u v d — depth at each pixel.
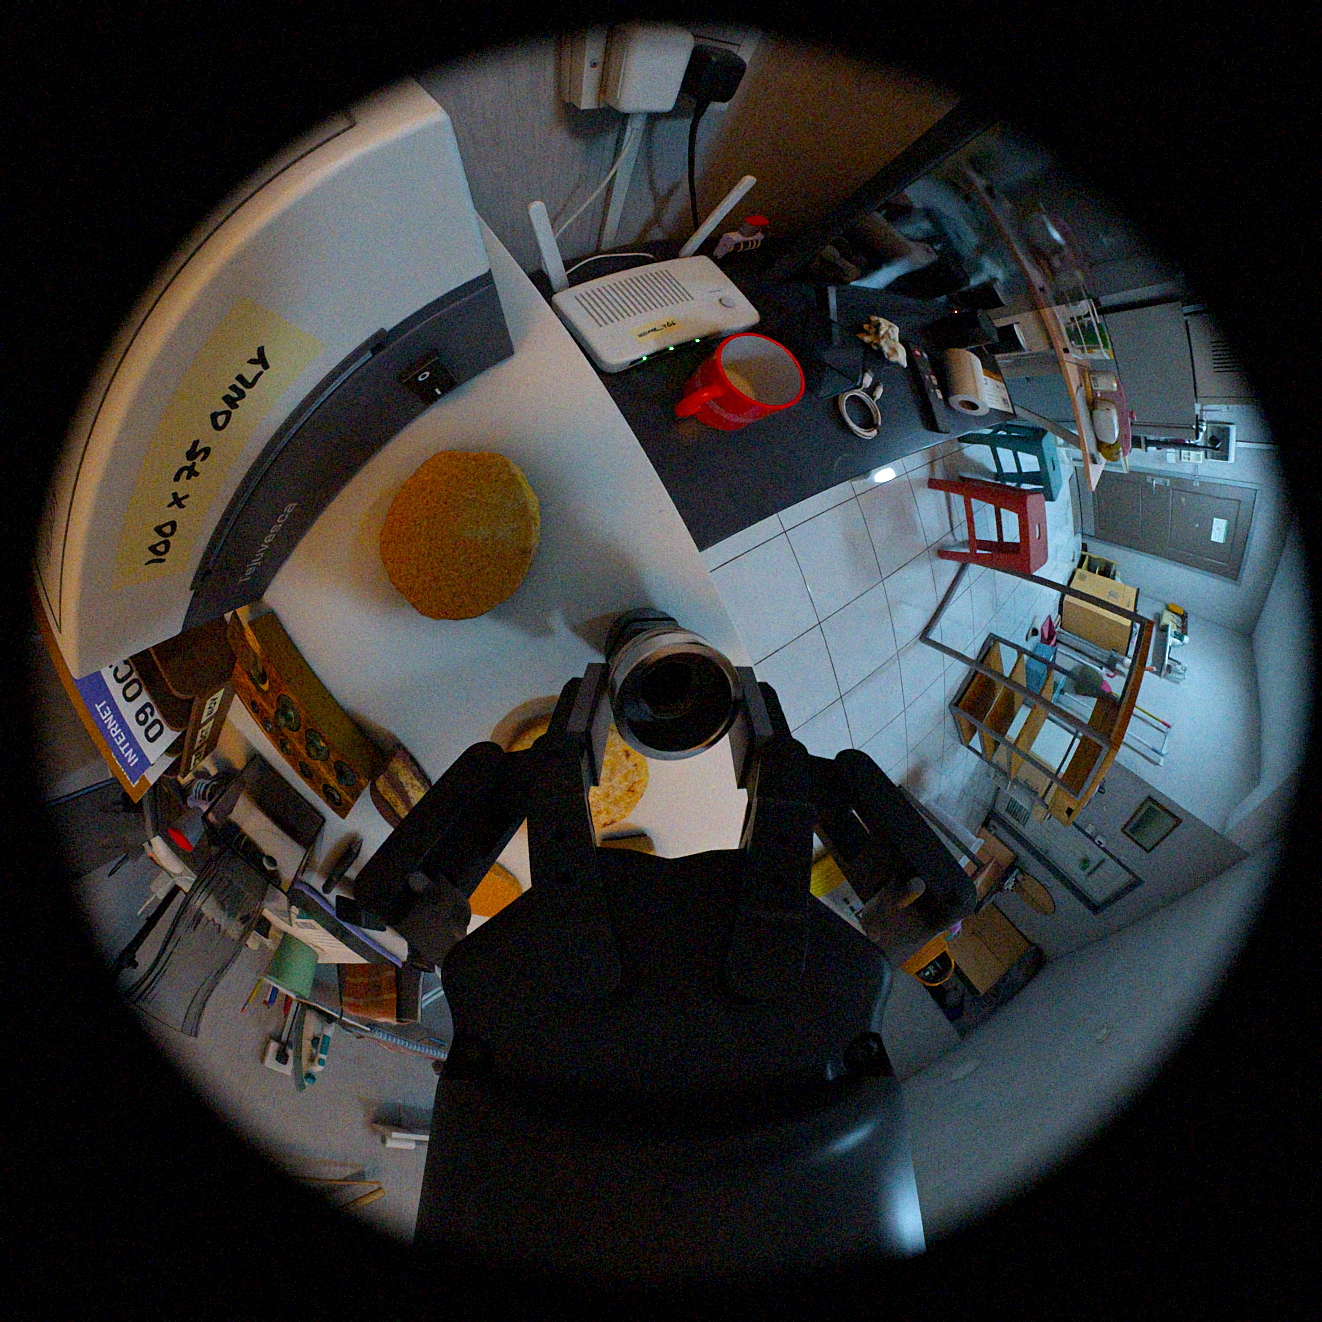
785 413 0.321
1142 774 0.541
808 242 0.123
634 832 0.199
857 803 0.075
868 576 1.061
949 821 1.514
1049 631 1.729
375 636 0.128
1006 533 1.218
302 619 0.111
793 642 1.069
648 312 0.222
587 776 0.097
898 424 0.350
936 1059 1.119
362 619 0.124
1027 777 1.494
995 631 1.408
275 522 0.065
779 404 0.257
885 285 0.189
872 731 1.311
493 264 0.072
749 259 0.222
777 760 0.086
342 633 0.122
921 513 1.036
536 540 0.128
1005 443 0.739
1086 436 0.257
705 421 0.301
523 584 0.141
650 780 0.188
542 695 0.159
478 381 0.103
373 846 0.162
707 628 0.167
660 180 0.092
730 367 0.278
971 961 1.998
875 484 0.957
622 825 0.195
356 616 0.122
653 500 0.142
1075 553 1.688
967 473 1.033
